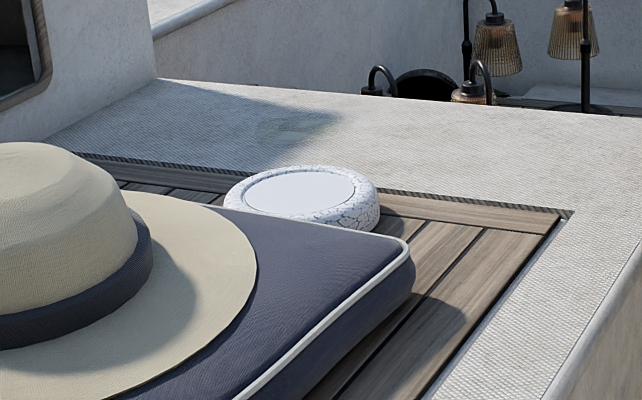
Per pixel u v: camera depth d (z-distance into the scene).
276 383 0.765
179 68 1.797
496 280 0.944
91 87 1.379
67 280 0.778
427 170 1.157
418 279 0.955
